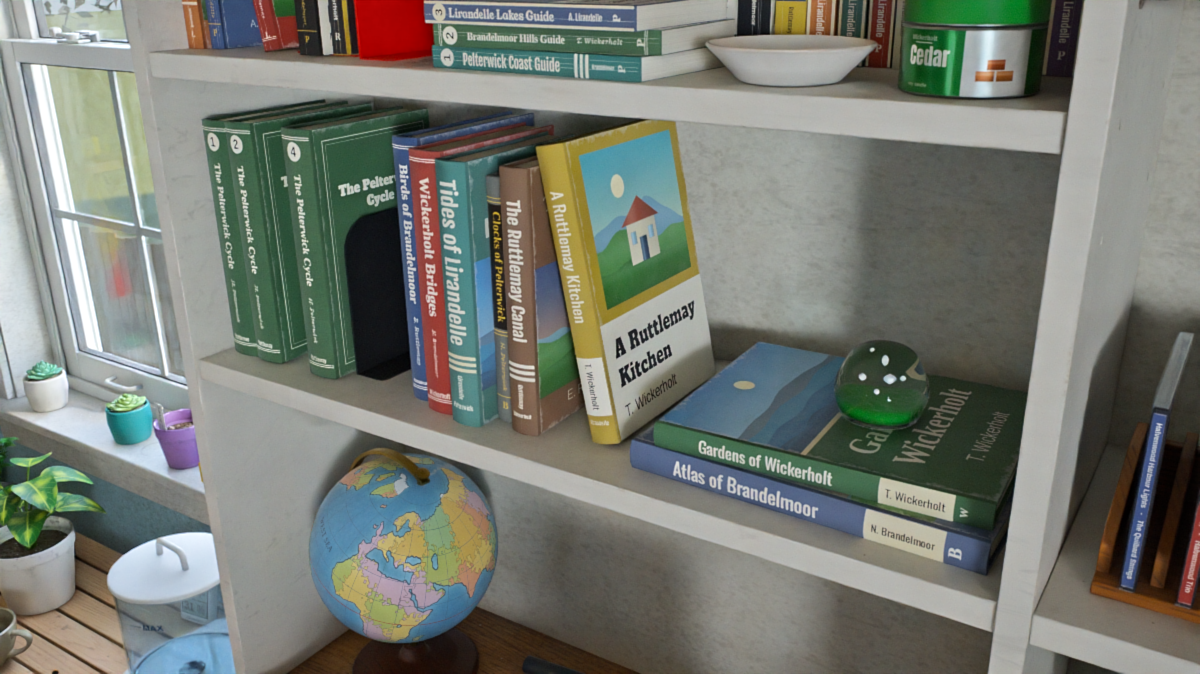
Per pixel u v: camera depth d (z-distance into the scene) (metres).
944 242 0.866
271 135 0.964
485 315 0.860
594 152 0.814
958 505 0.676
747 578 1.089
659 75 0.691
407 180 0.865
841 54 0.617
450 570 1.085
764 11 0.760
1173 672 0.591
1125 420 0.829
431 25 0.904
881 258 0.901
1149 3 0.566
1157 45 0.633
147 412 1.759
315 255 0.943
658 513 0.767
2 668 1.523
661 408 0.894
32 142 1.823
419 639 1.125
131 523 1.853
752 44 0.702
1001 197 0.830
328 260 0.948
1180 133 0.748
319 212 0.929
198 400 1.055
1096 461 0.795
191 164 0.994
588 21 0.683
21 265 1.910
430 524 1.082
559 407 0.885
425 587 1.074
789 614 1.073
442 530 1.085
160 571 1.312
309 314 0.971
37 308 1.950
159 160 0.968
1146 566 0.658
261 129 0.953
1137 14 0.534
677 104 0.656
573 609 1.250
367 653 1.231
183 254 1.005
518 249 0.811
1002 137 0.554
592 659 1.245
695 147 0.968
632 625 1.203
